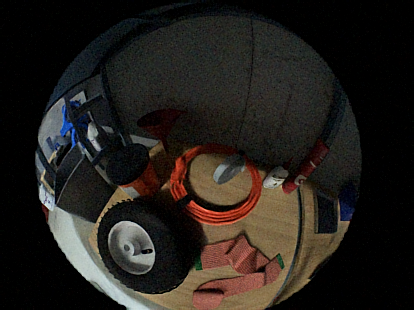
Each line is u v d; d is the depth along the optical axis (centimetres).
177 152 42.1
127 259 11.4
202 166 36.9
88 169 19.8
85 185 18.7
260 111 27.1
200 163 37.9
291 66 9.9
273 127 28.5
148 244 15.4
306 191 26.1
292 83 14.2
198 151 38.6
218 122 37.2
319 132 17.4
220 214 23.8
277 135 29.7
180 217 24.8
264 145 35.3
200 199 28.5
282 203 25.2
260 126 30.9
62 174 16.7
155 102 39.8
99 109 60.7
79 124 66.2
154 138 59.8
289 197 26.1
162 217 18.1
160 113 34.5
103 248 9.5
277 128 27.9
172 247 13.6
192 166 37.0
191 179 33.3
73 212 11.5
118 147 80.7
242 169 34.1
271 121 27.5
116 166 20.2
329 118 9.5
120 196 27.7
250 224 22.5
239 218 22.6
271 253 14.9
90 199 20.8
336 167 15.9
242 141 38.7
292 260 10.5
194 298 7.1
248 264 13.0
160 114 34.6
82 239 18.4
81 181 17.0
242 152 37.9
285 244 15.4
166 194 29.5
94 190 22.9
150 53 20.4
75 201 13.6
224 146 41.8
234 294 7.3
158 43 16.4
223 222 22.2
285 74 13.5
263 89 21.3
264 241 18.2
